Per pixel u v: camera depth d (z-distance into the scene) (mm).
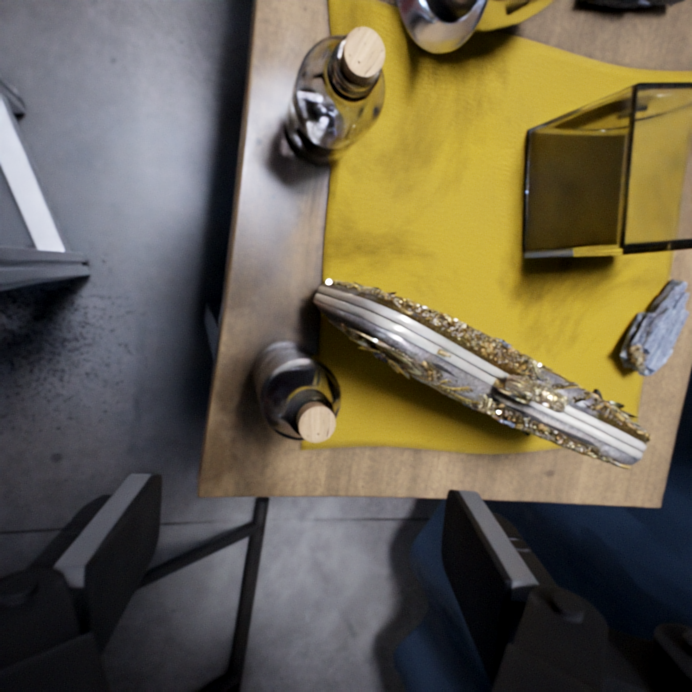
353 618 1243
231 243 272
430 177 300
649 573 596
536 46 308
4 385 937
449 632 1045
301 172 277
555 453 363
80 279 947
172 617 1100
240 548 1125
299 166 276
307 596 1195
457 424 332
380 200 292
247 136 266
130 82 928
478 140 306
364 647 1264
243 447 290
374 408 311
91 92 912
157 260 982
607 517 660
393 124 288
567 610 87
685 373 389
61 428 975
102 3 901
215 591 1121
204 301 1020
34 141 897
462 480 342
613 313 358
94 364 975
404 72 285
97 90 915
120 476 1022
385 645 1283
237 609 1144
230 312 276
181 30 942
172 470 1052
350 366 301
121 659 1079
